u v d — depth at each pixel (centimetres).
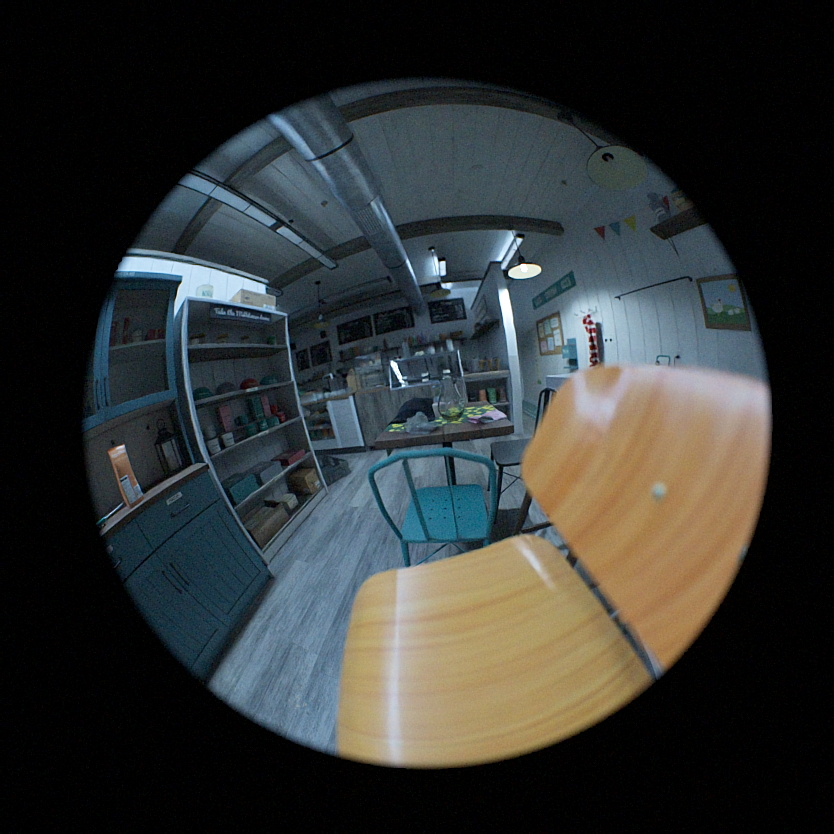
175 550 24.5
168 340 36.9
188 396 55.7
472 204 129.3
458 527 68.1
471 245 222.1
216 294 77.3
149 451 34.2
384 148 46.9
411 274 233.3
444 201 125.2
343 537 121.9
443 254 247.5
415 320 442.3
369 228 111.2
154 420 39.6
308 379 491.6
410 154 57.3
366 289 326.1
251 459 122.9
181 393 56.4
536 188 85.3
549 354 295.7
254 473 107.8
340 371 444.8
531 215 134.2
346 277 266.8
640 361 108.7
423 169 76.9
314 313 363.4
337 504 164.1
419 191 107.4
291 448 173.1
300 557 99.8
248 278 106.7
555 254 180.7
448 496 88.6
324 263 180.5
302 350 485.7
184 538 32.1
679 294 40.0
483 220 150.2
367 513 148.9
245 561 62.9
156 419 41.2
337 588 79.3
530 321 340.6
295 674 23.1
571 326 212.7
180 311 42.0
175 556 22.9
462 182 94.8
